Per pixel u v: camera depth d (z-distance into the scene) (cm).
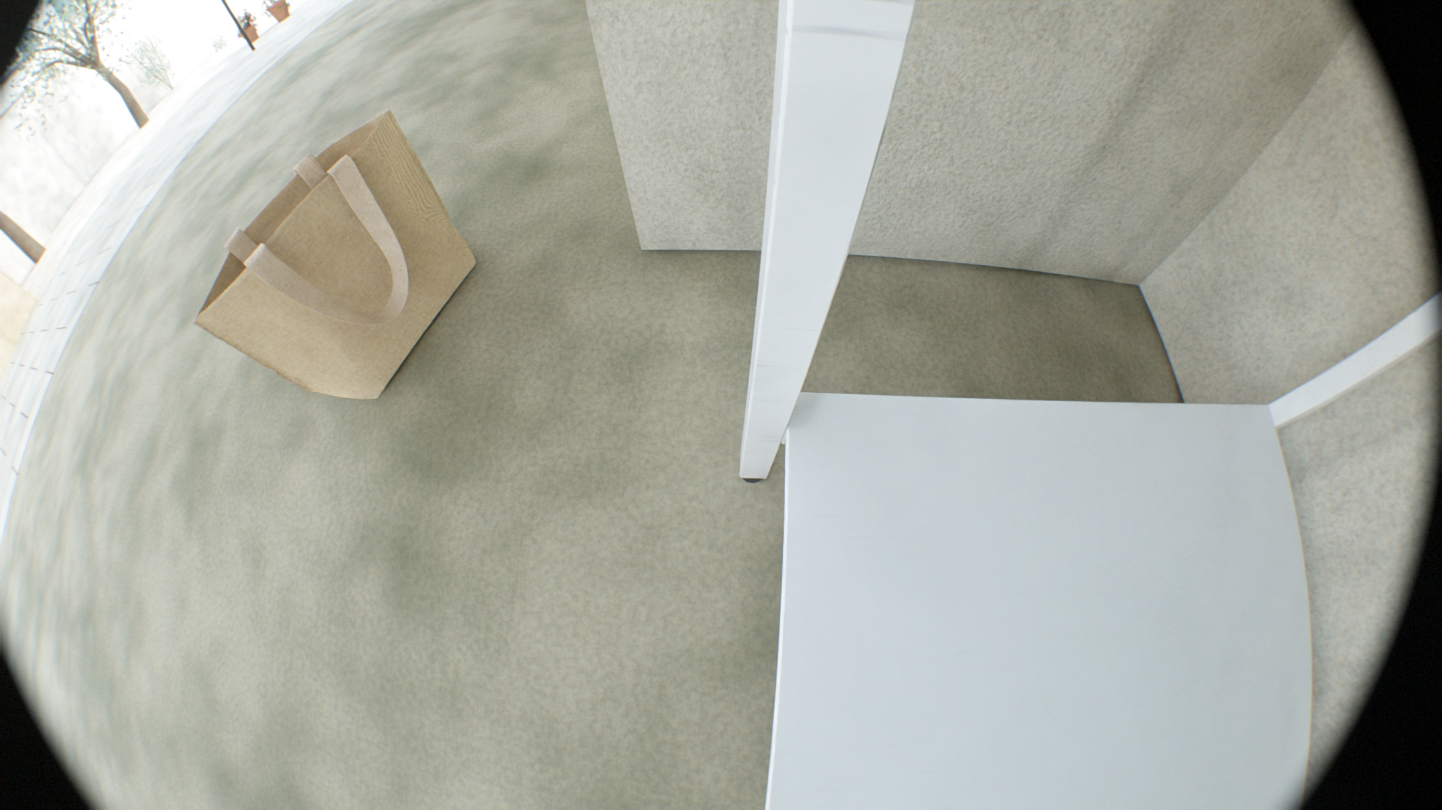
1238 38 23.8
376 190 56.7
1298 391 29.3
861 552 34.6
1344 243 22.5
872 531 35.3
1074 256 69.0
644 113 55.3
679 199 69.5
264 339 50.9
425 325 76.0
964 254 74.0
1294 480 31.9
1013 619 30.3
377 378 69.9
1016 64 40.8
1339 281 24.2
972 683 28.3
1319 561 24.1
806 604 33.1
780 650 31.6
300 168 51.8
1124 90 38.3
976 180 58.8
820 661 30.8
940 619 31.3
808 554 34.9
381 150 55.9
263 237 51.0
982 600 31.5
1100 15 31.2
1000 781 23.5
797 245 19.0
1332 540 22.6
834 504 36.7
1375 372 16.6
